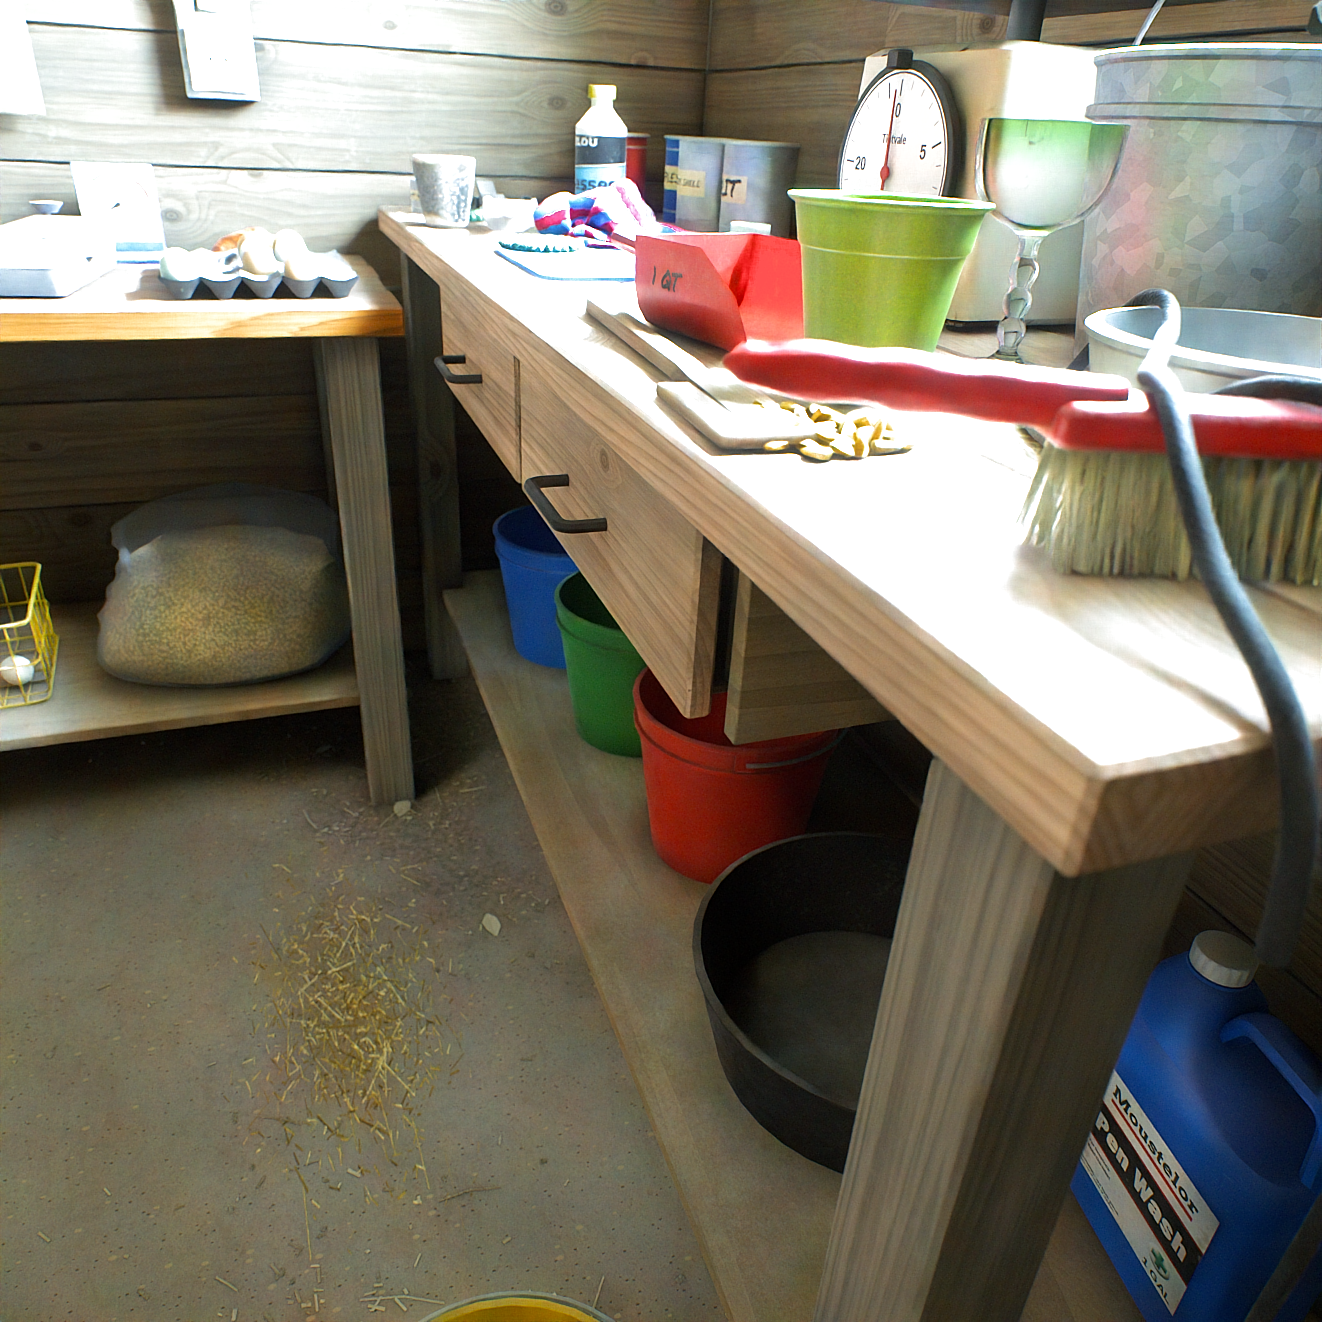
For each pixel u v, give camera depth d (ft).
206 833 5.188
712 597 1.835
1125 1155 2.642
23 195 5.085
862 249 1.803
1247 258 2.073
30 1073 3.868
